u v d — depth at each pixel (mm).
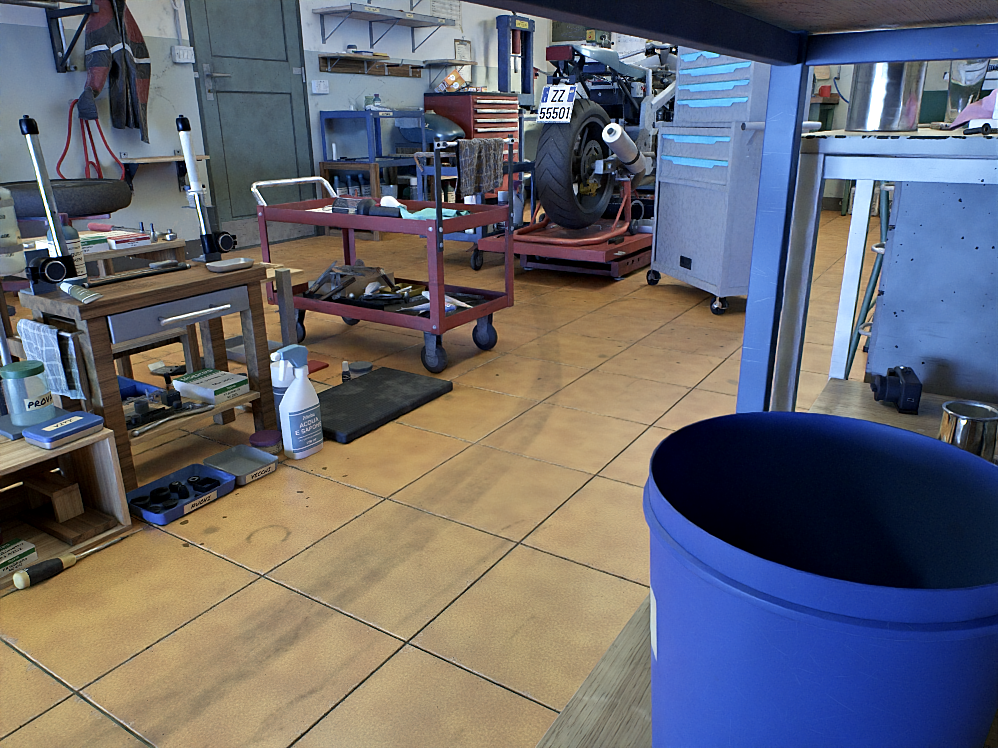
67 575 1335
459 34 6095
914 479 559
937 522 547
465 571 1337
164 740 978
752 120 2797
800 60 918
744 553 405
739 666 432
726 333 2779
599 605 1240
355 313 2407
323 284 2606
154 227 4132
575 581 1305
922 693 397
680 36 589
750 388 1070
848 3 692
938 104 1479
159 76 4009
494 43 6524
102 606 1249
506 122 6061
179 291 1607
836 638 392
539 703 1039
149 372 2407
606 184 3853
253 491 1631
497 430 1937
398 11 4969
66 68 3584
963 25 829
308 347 2655
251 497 1605
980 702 415
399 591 1282
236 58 4394
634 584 1295
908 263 1588
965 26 827
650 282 3602
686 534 440
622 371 2376
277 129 4739
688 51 3160
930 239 1554
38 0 3352
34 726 1003
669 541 455
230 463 1760
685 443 572
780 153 960
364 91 5304
